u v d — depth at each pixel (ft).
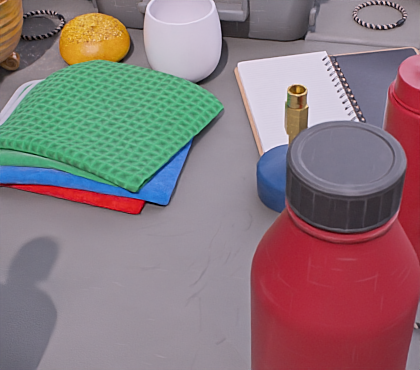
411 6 2.872
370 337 1.060
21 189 2.203
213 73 2.606
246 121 2.409
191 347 1.799
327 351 1.076
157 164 2.152
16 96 2.535
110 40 2.605
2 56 2.536
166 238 2.057
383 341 1.078
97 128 2.252
